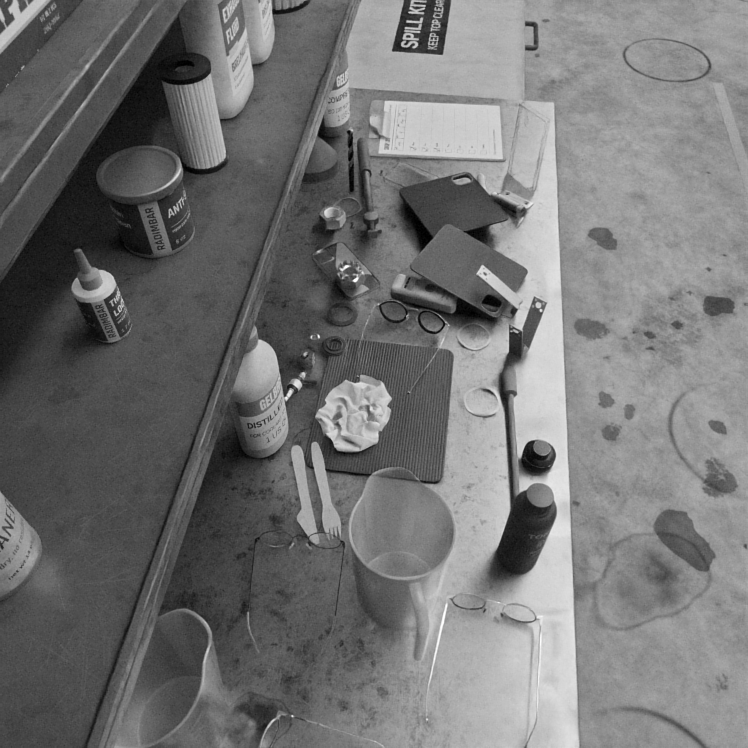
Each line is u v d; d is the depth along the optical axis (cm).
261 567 96.6
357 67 207.9
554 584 95.2
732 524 198.3
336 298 128.9
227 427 111.1
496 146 158.3
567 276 261.1
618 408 223.4
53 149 32.5
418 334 123.5
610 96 339.1
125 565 53.0
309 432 110.5
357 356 119.6
